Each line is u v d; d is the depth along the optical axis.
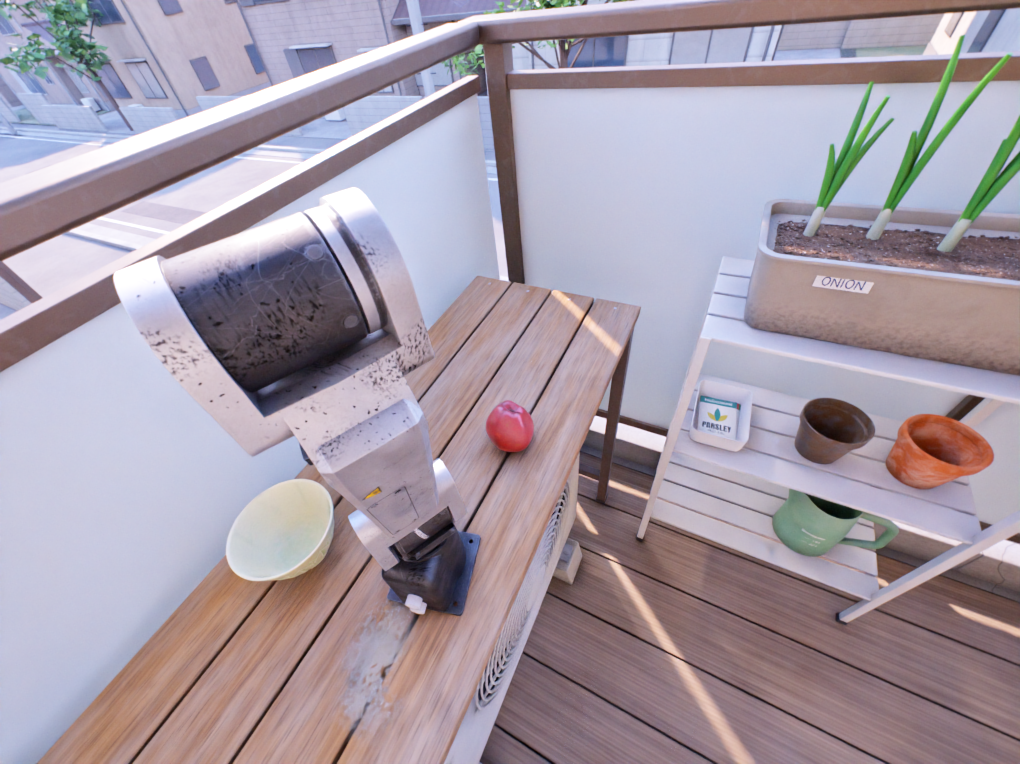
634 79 0.688
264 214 0.494
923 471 0.717
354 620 0.463
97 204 0.347
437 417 0.651
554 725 0.950
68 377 0.384
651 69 0.669
